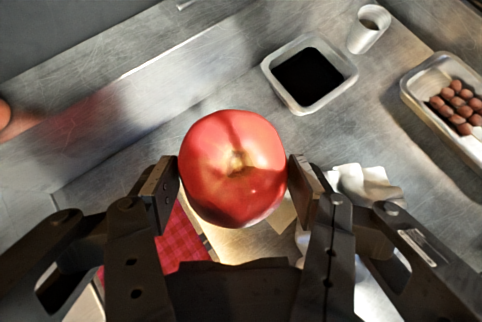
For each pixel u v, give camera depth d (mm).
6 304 53
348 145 503
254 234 447
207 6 383
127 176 477
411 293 68
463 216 461
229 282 58
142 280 52
